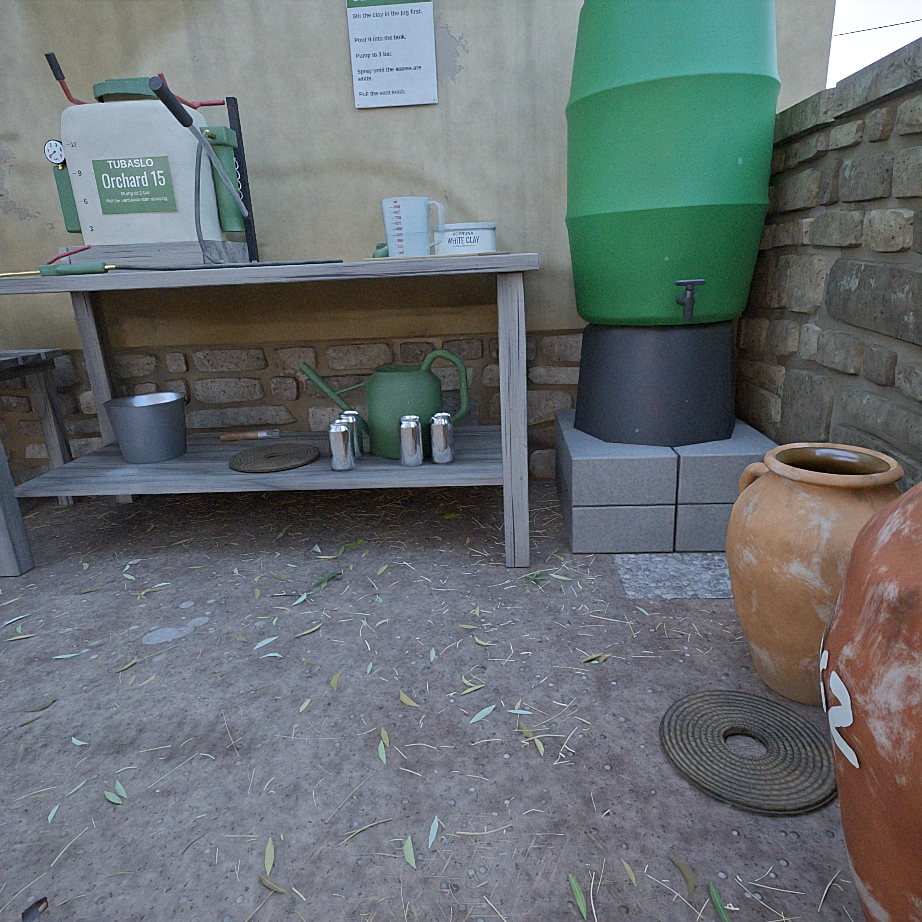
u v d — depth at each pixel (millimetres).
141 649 1325
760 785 898
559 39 1803
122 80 1689
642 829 856
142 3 1840
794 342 1614
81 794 960
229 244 1797
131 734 1081
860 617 497
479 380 2121
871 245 1259
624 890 776
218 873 824
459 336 2083
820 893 762
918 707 436
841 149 1393
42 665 1289
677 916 744
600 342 1683
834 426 1424
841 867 792
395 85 1851
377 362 2100
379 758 999
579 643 1266
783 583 971
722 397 1633
